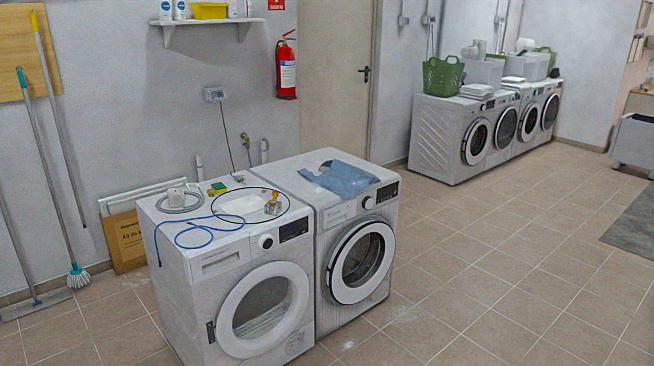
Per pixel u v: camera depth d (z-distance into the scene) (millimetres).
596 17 4727
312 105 3645
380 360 2097
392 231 2236
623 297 2539
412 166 4416
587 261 2911
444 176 4131
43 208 2376
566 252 3020
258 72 3058
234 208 1812
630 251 3020
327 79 3662
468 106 3775
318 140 3828
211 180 2099
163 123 2705
